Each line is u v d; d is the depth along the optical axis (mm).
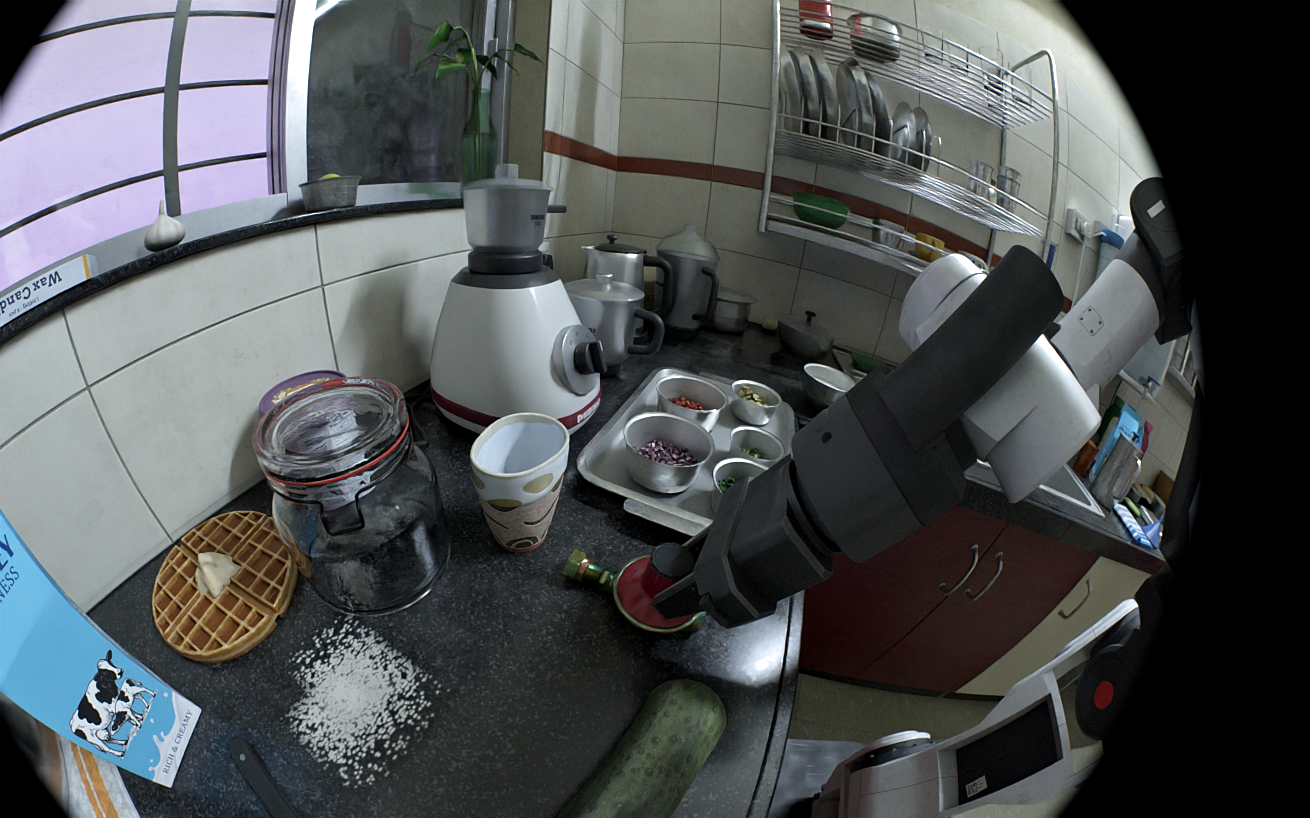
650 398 589
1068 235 327
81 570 140
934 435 103
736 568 182
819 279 891
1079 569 250
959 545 464
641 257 727
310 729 161
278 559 266
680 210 1002
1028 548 356
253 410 342
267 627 213
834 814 293
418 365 582
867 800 190
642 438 458
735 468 397
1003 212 382
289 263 335
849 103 516
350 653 222
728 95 765
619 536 352
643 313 590
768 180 634
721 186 911
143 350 206
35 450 100
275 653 203
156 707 96
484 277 407
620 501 394
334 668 208
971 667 498
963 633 498
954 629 512
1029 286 60
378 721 181
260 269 305
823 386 553
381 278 464
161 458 241
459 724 191
